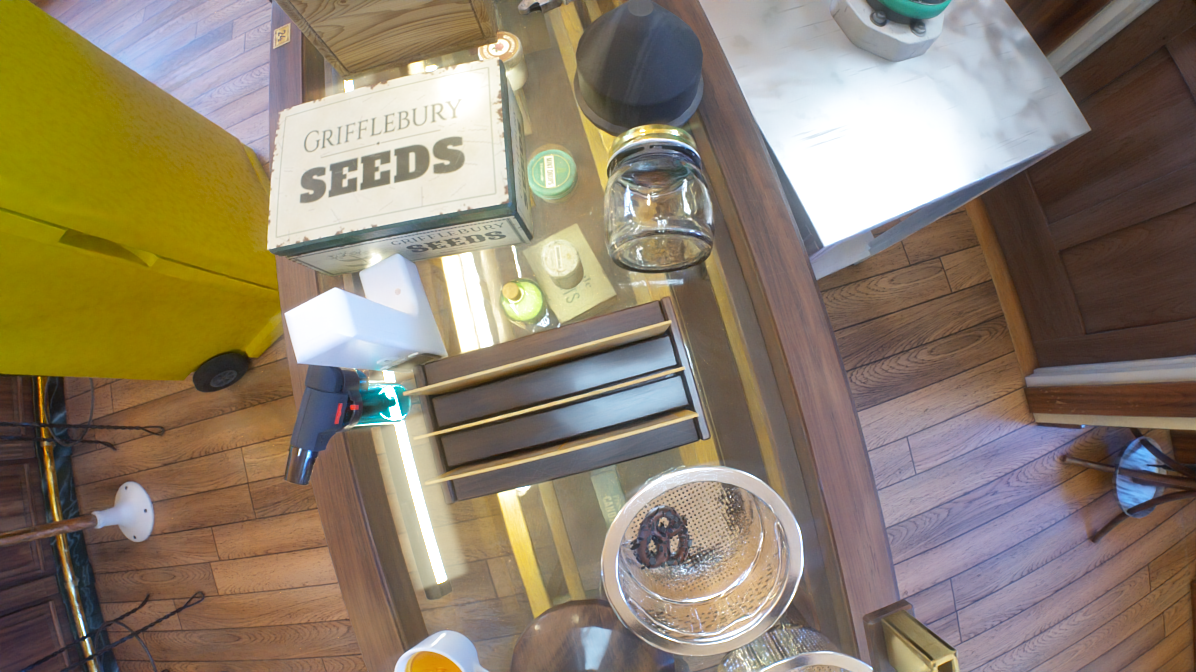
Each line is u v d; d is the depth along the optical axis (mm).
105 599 1393
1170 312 858
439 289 1514
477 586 1368
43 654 1077
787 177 574
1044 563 1268
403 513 428
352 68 425
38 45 681
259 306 1327
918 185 564
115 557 1420
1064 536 1277
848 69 594
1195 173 708
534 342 348
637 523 367
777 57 600
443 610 1359
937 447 1361
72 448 1499
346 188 325
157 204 870
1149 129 799
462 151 324
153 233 814
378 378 458
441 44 423
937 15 519
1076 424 1168
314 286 410
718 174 414
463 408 343
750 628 287
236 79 1710
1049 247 1222
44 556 1242
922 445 1365
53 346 801
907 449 1366
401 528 1405
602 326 347
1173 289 839
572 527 1222
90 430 1507
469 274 1055
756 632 287
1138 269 933
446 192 320
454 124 328
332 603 1373
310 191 327
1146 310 930
